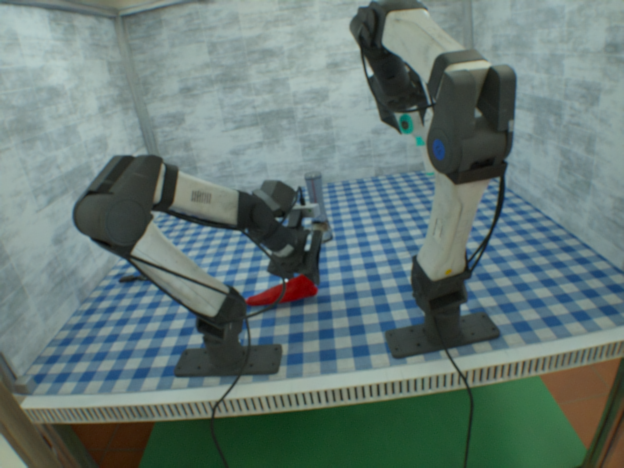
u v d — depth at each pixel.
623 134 0.715
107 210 0.447
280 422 1.194
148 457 1.120
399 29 0.528
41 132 0.908
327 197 1.463
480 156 0.467
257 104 1.488
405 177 1.546
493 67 0.436
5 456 0.328
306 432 1.146
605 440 0.786
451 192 0.505
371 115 1.509
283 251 0.781
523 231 1.003
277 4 1.343
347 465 1.025
